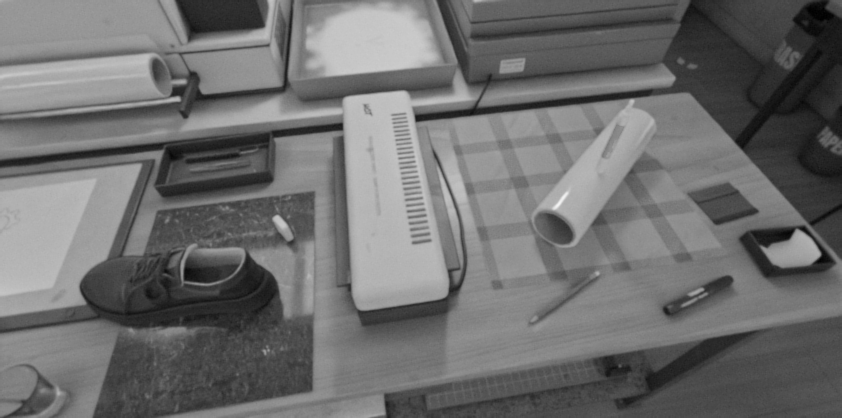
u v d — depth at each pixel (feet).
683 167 2.792
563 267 2.316
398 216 2.110
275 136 3.323
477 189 2.679
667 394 4.572
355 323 2.124
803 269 2.227
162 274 1.941
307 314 2.147
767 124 7.350
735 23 9.002
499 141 2.959
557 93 3.355
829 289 2.224
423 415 3.866
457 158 2.855
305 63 3.570
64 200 2.610
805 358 4.805
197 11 2.859
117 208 2.569
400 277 1.893
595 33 3.156
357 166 2.332
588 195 2.280
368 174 2.293
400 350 2.036
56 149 3.014
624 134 2.568
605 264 2.326
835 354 4.831
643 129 2.629
